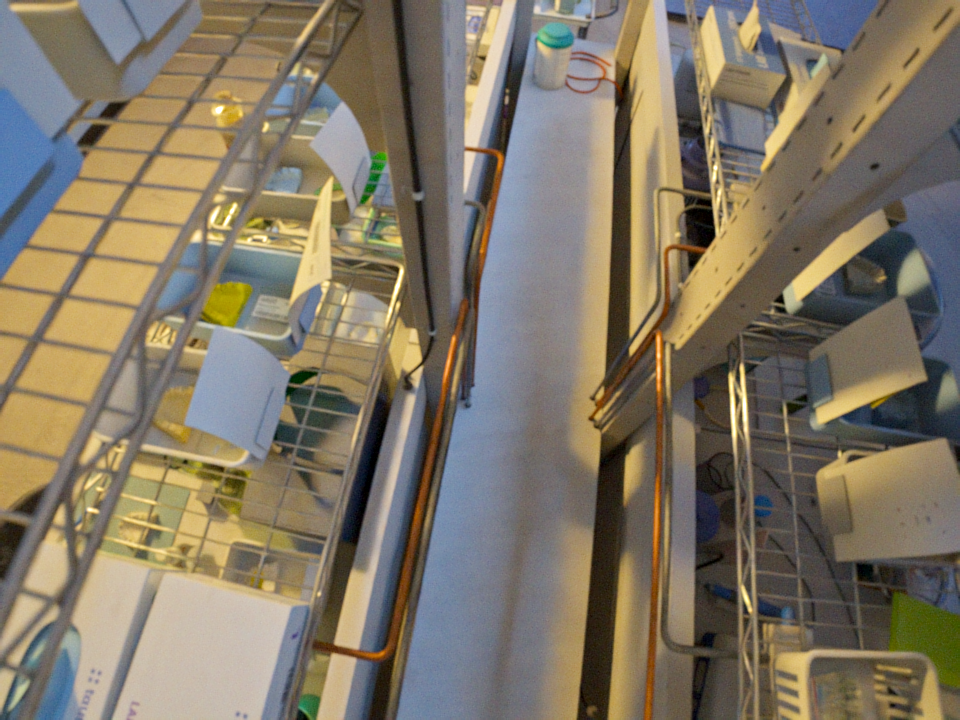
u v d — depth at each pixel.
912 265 0.609
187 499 0.860
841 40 2.987
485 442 0.940
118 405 0.483
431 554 0.845
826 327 0.618
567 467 0.925
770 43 0.796
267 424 0.475
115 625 0.370
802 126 0.379
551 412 0.973
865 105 0.300
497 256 1.135
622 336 1.189
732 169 1.134
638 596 0.744
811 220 0.380
